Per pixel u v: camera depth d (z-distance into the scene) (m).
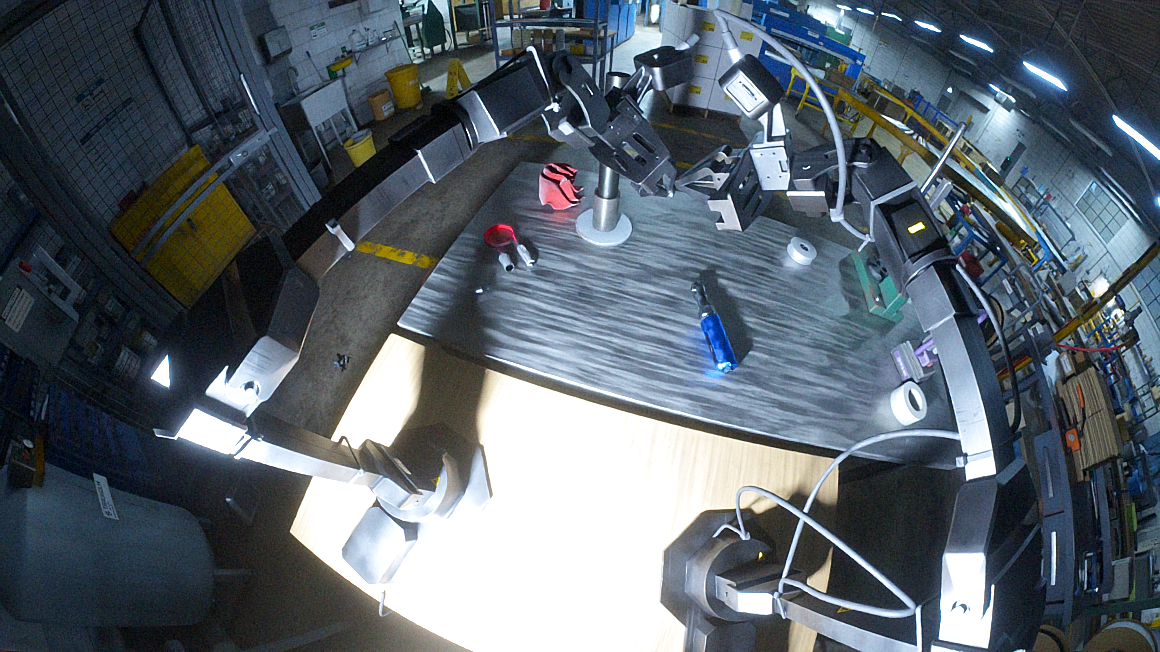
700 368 0.597
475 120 0.176
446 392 0.553
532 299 0.685
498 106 0.167
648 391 0.571
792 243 0.773
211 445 0.094
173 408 0.078
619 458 0.494
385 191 0.160
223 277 0.131
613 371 0.594
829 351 0.614
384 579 0.335
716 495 0.453
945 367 0.109
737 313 0.672
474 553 0.401
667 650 0.311
